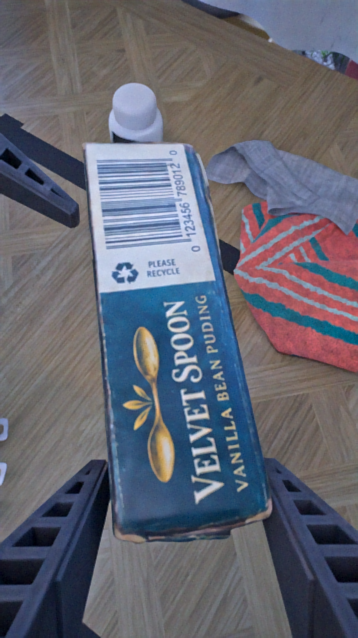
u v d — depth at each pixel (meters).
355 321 0.426
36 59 0.632
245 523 0.093
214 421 0.100
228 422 0.100
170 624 0.360
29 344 0.455
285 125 0.594
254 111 0.603
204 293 0.113
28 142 0.567
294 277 0.439
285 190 0.533
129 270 0.115
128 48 0.648
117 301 0.111
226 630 0.360
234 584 0.373
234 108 0.605
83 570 0.087
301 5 0.605
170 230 0.122
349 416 0.434
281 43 0.657
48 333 0.461
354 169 0.566
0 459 0.408
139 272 0.115
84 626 0.358
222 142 0.578
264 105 0.609
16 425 0.421
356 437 0.426
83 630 0.357
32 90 0.606
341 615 0.061
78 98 0.603
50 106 0.595
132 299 0.111
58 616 0.072
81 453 0.412
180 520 0.091
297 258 0.463
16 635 0.058
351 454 0.420
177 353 0.106
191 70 0.633
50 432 0.419
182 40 0.659
